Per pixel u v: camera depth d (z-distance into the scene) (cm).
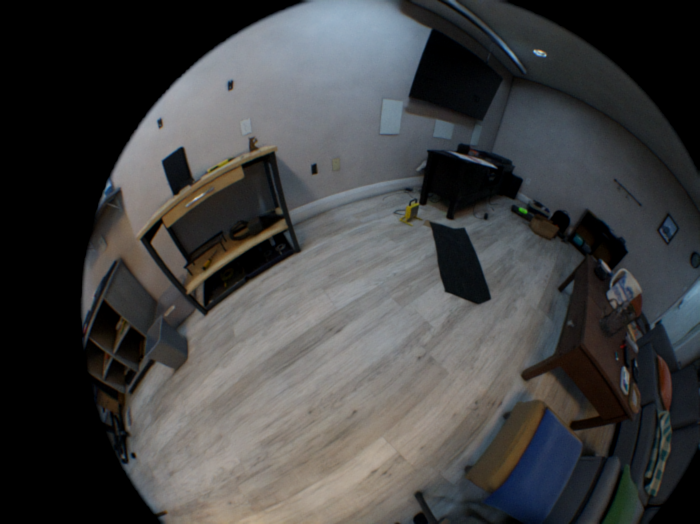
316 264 108.6
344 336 85.3
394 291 103.4
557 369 86.5
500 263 132.0
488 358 87.3
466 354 87.4
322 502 41.9
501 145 209.7
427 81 76.7
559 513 22.4
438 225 147.7
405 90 86.4
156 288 49.7
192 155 29.0
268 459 47.2
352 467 53.9
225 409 53.0
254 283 95.0
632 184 75.1
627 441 35.7
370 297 99.3
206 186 37.7
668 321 103.7
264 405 60.5
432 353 85.9
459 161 112.6
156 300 52.3
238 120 37.4
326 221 137.0
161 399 34.7
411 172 179.0
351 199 156.6
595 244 174.0
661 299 94.7
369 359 80.8
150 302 44.0
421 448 61.7
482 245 141.9
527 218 198.4
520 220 195.1
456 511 44.6
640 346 71.7
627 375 38.3
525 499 29.2
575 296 81.7
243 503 27.9
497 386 79.3
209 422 45.6
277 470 45.5
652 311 117.3
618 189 102.0
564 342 63.1
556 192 194.7
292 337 80.8
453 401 74.1
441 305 102.0
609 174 101.2
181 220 49.8
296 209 124.5
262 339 77.2
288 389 67.2
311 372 73.4
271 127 58.9
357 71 53.2
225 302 84.1
